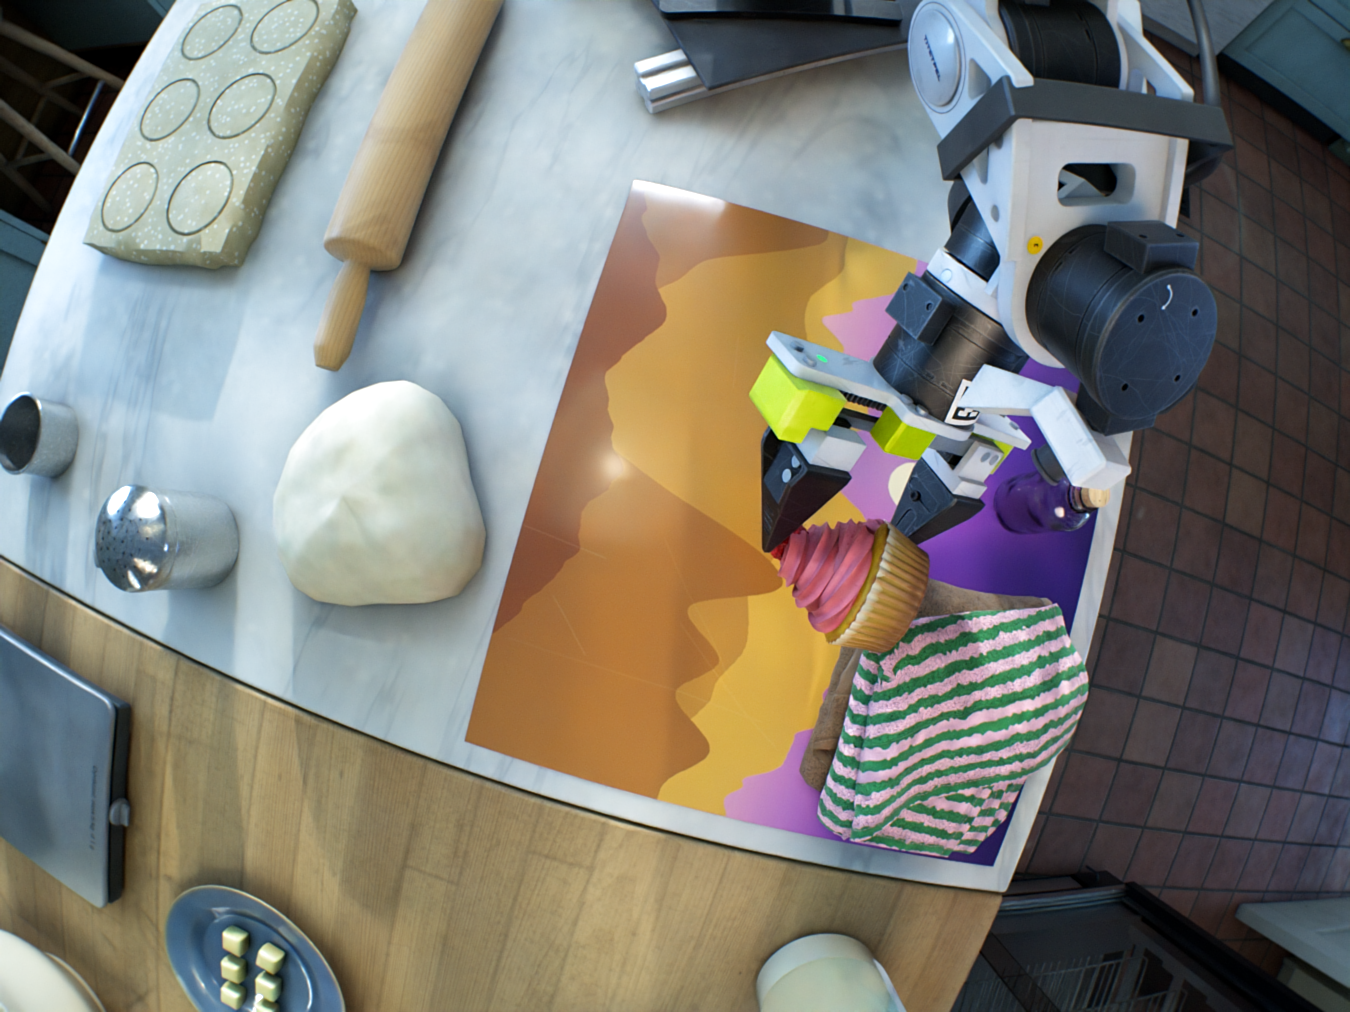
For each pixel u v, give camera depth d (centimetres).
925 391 26.9
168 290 44.0
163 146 41.4
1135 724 130.2
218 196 41.0
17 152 117.3
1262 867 127.6
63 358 43.9
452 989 41.4
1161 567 131.9
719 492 42.9
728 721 42.2
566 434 43.1
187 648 42.6
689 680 42.3
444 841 42.0
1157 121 15.9
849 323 43.4
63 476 43.4
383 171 38.7
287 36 41.6
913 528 33.8
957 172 21.2
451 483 38.9
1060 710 36.2
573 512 42.9
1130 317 17.3
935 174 44.0
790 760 42.0
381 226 39.1
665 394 43.2
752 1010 41.2
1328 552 131.6
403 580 37.7
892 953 41.4
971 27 17.1
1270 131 137.8
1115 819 129.2
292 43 41.7
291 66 41.6
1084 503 33.5
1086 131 17.5
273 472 43.2
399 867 41.9
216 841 41.9
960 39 17.9
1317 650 130.4
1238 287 135.1
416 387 40.2
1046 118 16.3
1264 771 129.0
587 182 44.0
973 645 36.2
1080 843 129.0
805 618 42.5
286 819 42.0
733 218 43.7
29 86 111.3
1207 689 130.4
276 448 43.3
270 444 43.3
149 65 45.3
